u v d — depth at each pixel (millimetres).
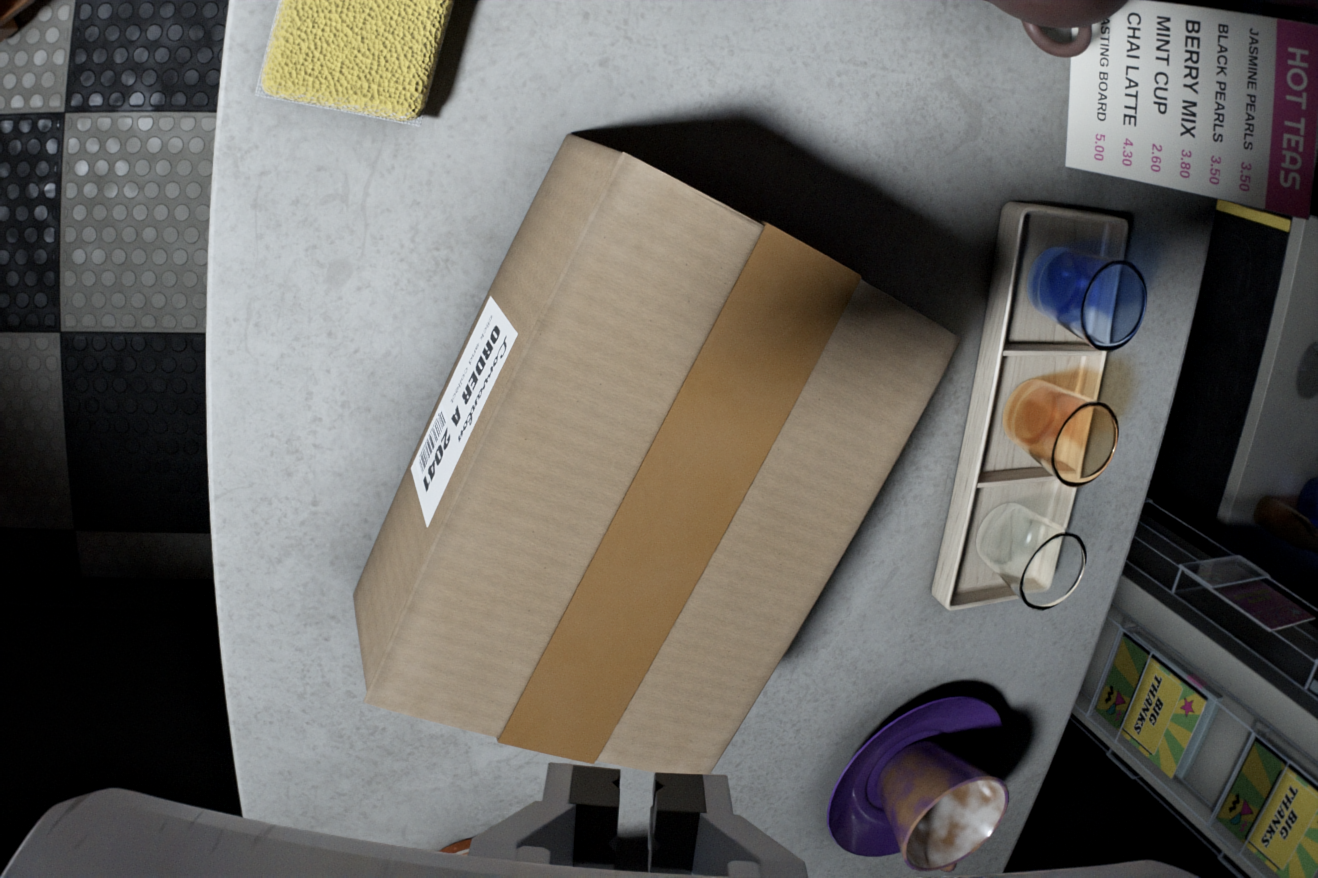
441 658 391
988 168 505
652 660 426
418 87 378
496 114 413
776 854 164
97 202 1139
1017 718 674
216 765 1011
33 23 1018
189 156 1167
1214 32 428
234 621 449
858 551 563
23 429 1195
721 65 438
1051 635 654
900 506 562
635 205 354
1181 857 1051
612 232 355
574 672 414
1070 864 1043
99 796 136
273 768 484
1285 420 1342
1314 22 1752
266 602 452
